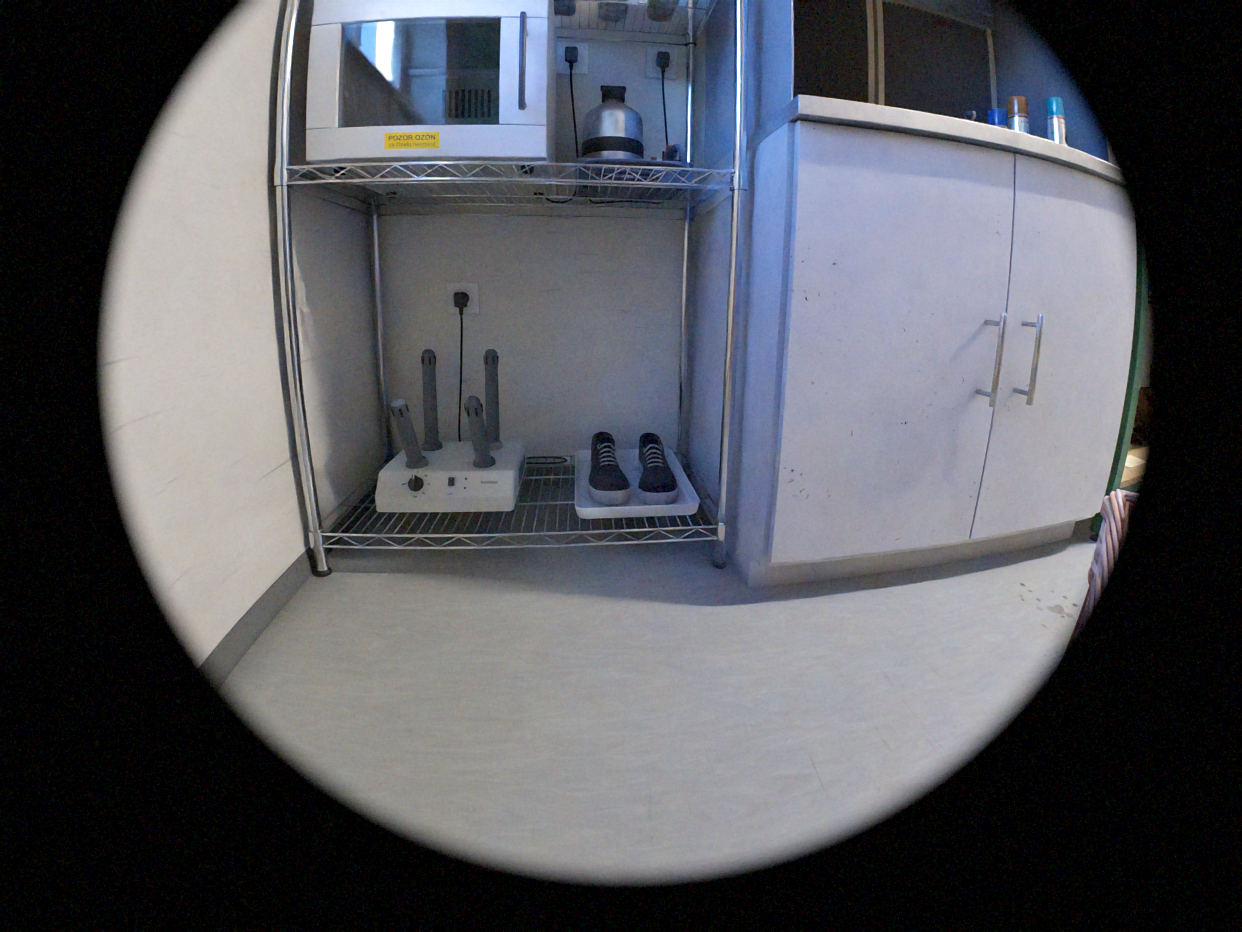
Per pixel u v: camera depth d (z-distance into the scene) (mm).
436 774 484
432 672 651
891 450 786
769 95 790
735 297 856
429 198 1178
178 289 548
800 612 803
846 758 507
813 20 1076
